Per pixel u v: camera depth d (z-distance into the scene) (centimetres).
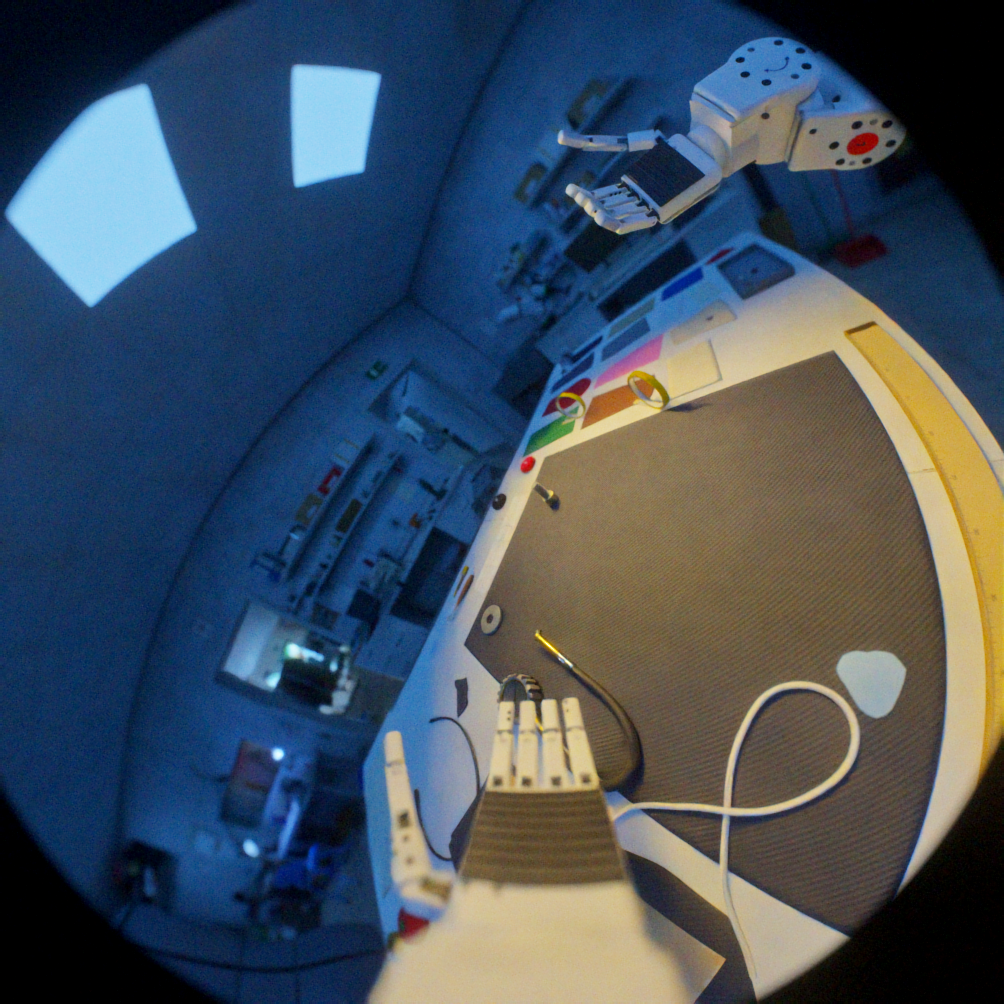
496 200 134.6
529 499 60.5
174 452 91.8
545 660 30.3
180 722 98.7
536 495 58.6
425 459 265.7
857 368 9.4
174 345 60.0
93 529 46.9
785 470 15.6
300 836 110.4
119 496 60.4
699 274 41.0
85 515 41.2
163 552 106.9
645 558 26.7
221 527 156.3
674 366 37.5
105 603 57.2
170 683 104.3
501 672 35.3
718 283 33.6
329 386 217.2
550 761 11.5
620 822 11.1
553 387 94.2
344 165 60.7
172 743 86.4
